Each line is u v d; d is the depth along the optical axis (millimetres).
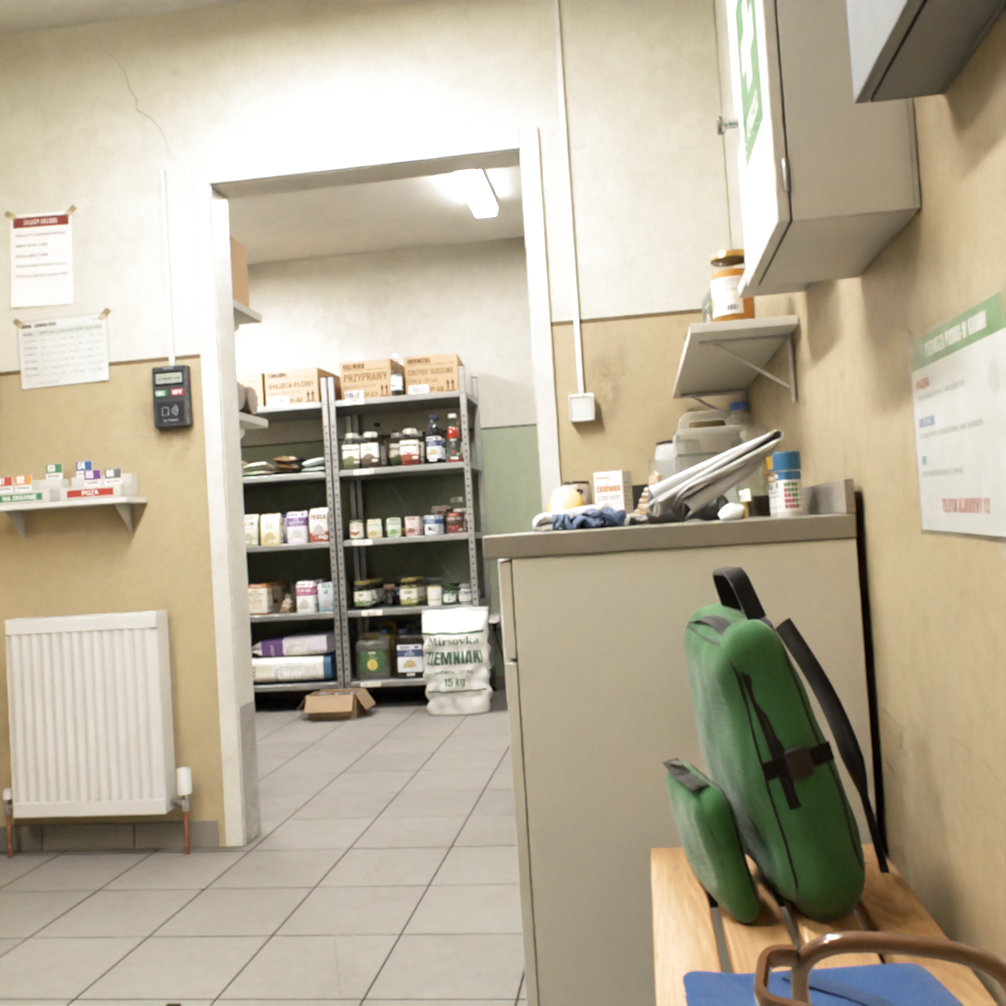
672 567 1434
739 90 1296
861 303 1334
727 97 2685
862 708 1394
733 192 2694
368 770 3856
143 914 2467
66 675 2960
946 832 1105
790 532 1408
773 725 1066
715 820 1080
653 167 2864
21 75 3139
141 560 3044
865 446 1366
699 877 1162
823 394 1636
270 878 2674
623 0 2888
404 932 2251
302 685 5290
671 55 2865
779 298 2027
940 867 1138
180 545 3029
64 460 3087
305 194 4759
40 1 2975
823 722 1401
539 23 2920
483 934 2212
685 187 2850
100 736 2941
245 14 3044
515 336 5659
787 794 1054
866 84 915
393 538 5244
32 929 2413
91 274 3090
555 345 2889
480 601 5380
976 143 873
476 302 5695
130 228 3077
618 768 1437
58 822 3059
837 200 1051
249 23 3041
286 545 5322
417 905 2415
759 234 1202
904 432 1166
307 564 5790
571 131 2899
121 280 3076
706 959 1013
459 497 5401
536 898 1449
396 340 5752
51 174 3117
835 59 1055
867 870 1234
